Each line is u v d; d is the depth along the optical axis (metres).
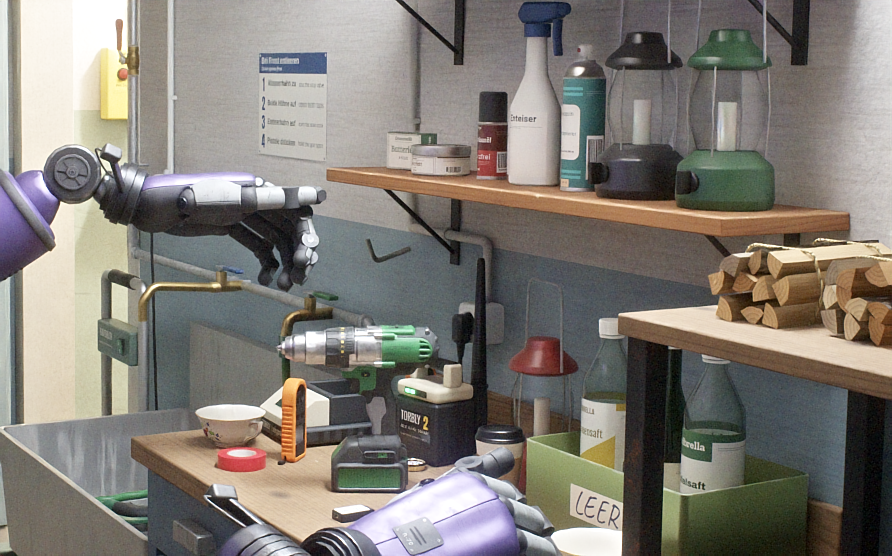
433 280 2.584
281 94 3.067
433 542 1.380
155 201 2.133
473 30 2.449
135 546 2.519
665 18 2.040
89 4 4.818
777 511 1.761
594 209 1.871
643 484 1.549
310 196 2.154
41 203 2.113
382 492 2.087
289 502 2.033
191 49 3.470
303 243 2.155
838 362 1.300
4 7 4.592
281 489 2.096
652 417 1.547
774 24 1.800
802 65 1.826
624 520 1.574
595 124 2.018
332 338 2.069
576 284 2.233
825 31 1.792
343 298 2.869
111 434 3.369
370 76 2.749
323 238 2.932
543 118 2.103
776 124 1.867
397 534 1.377
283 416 2.236
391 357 2.066
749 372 1.924
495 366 2.428
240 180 2.167
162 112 3.639
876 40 1.726
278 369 3.051
